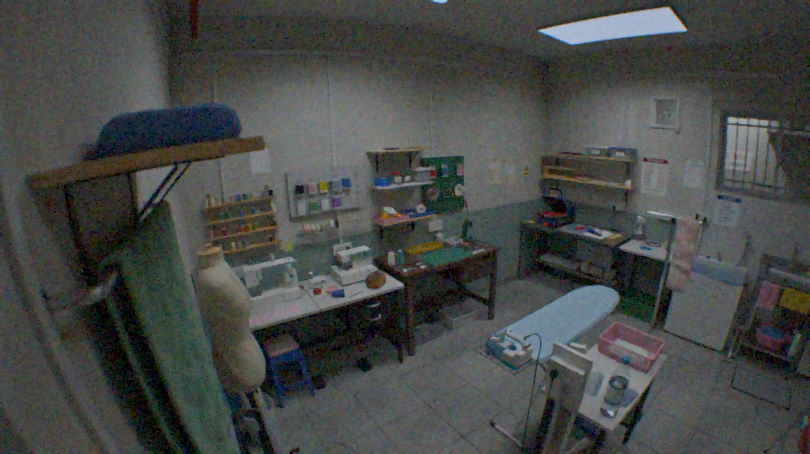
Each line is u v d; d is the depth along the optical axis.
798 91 1.628
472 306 3.765
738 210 2.334
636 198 3.298
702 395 1.900
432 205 3.310
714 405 1.770
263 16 2.092
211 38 1.938
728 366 2.107
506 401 2.280
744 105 2.082
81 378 0.280
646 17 1.898
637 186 3.260
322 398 2.400
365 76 2.668
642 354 1.516
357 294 2.465
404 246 3.273
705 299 2.409
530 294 3.944
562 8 2.098
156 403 0.393
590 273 3.746
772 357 2.023
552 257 4.297
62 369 0.229
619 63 3.066
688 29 1.981
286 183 2.525
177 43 1.816
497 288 4.173
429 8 2.274
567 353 1.286
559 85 3.810
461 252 3.130
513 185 3.965
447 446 1.926
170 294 0.658
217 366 1.275
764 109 1.931
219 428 0.618
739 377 1.936
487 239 3.902
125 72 0.693
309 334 2.908
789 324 1.963
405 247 3.282
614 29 2.296
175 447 0.401
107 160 0.287
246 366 1.283
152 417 0.484
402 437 2.020
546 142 4.178
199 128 0.507
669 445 1.583
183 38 1.829
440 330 3.201
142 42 0.909
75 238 0.348
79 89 0.384
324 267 2.859
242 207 2.372
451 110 3.228
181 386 0.503
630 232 3.435
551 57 3.679
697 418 1.713
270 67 2.235
